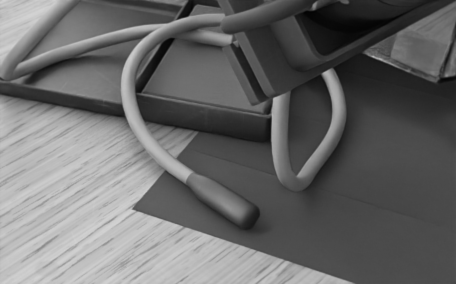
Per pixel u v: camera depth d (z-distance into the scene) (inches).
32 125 20.37
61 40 22.84
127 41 22.28
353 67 22.66
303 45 15.06
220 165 19.55
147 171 19.32
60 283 16.81
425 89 22.04
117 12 23.99
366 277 17.21
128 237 17.78
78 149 19.79
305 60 15.23
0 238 17.64
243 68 16.04
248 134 20.10
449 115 21.27
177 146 20.01
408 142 20.42
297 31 15.02
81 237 17.73
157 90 20.54
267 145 20.14
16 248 17.45
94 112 20.83
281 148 17.44
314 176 19.16
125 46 22.75
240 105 20.22
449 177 19.55
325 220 18.36
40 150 19.71
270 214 18.43
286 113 17.35
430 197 19.03
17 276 16.90
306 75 15.70
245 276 17.11
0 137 20.00
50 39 22.86
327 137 19.98
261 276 17.13
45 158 19.52
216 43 21.86
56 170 19.23
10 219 18.05
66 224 18.00
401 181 19.38
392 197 18.98
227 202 18.00
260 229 18.08
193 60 21.53
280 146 17.43
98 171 19.26
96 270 17.08
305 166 19.19
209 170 19.40
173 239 17.79
